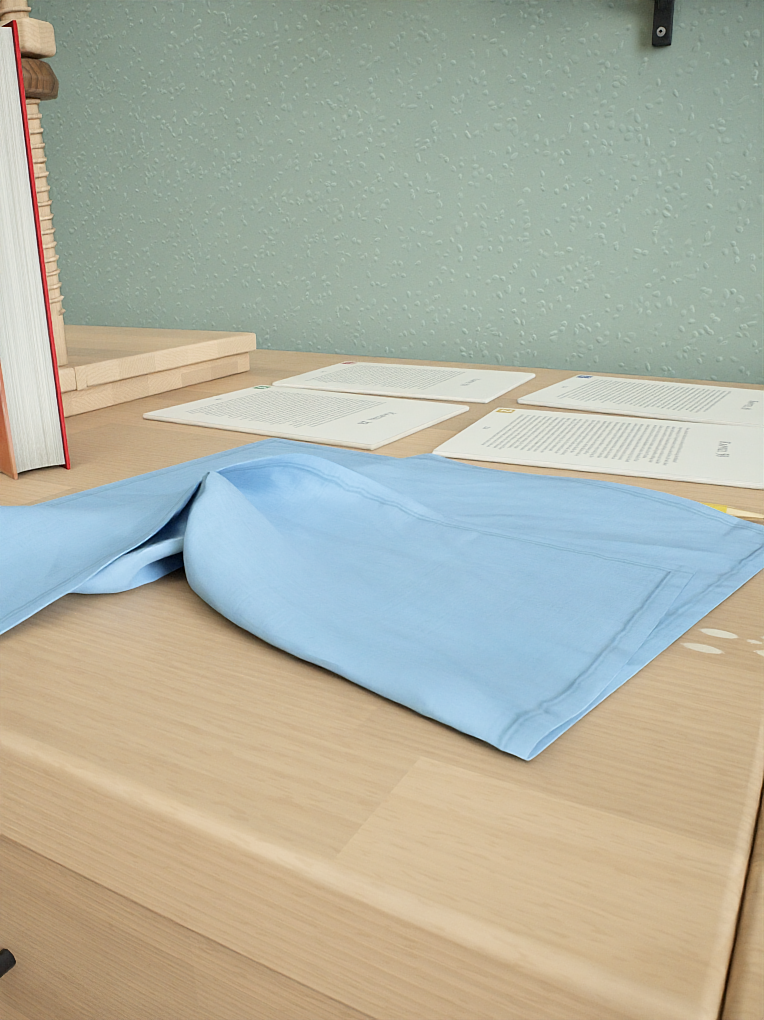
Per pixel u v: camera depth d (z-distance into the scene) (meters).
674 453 0.509
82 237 1.160
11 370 0.471
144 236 1.105
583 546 0.363
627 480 0.469
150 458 0.526
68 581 0.312
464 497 0.431
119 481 0.471
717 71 0.734
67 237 1.174
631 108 0.777
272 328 1.047
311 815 0.200
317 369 0.868
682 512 0.400
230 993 0.282
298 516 0.401
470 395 0.698
